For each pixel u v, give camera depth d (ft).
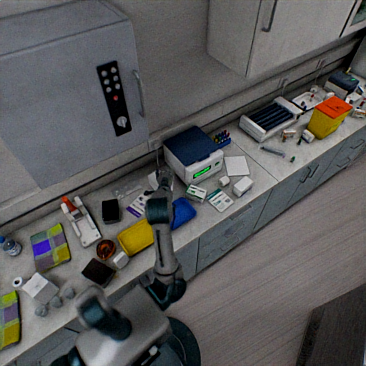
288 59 4.231
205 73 4.868
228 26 3.785
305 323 6.321
